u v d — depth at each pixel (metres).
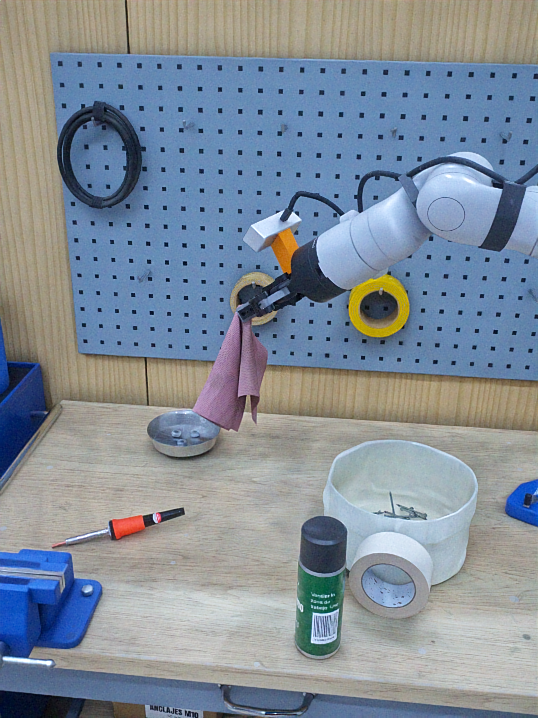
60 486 1.396
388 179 1.429
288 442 1.556
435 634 1.076
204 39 1.379
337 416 1.678
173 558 1.216
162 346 1.626
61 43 1.408
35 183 1.526
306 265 0.880
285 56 1.377
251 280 1.483
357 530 1.139
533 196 0.740
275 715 1.064
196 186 1.472
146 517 1.257
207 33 1.374
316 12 1.341
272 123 1.408
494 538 1.279
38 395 1.675
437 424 1.661
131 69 1.393
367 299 1.533
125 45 1.398
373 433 1.597
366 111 1.382
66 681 1.143
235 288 1.493
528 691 0.987
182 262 1.541
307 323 1.569
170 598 1.133
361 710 1.104
